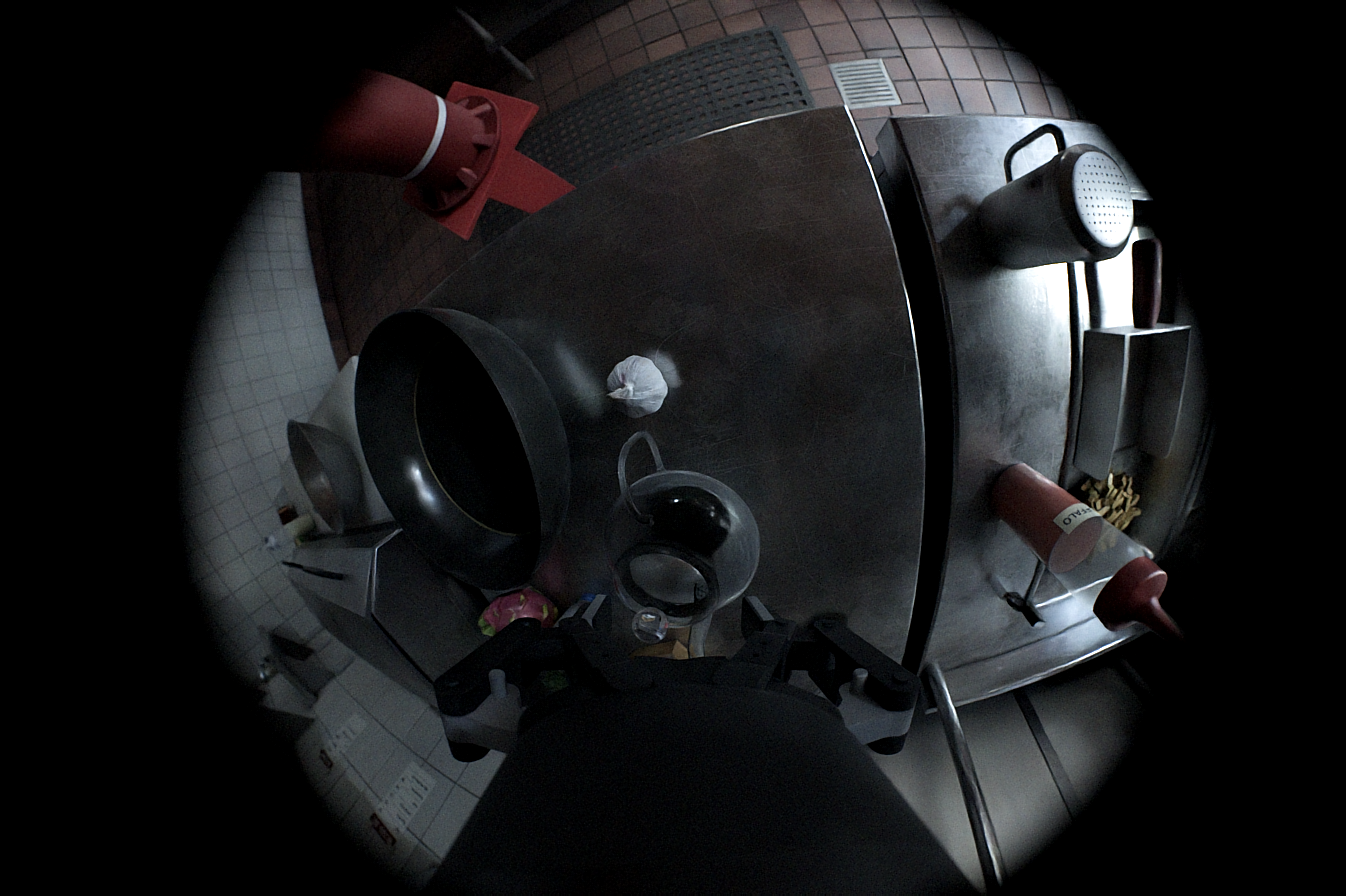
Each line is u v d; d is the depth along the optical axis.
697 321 0.255
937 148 0.145
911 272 0.232
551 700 0.064
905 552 0.301
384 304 1.295
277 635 0.720
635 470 0.321
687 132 0.807
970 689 0.307
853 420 0.262
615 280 0.252
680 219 0.223
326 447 0.342
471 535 0.391
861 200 0.189
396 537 0.383
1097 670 0.263
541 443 0.247
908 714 0.062
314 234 1.086
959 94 0.521
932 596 0.322
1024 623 0.298
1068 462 0.210
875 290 0.217
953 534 0.272
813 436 0.275
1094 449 0.217
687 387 0.279
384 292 1.264
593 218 0.231
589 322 0.271
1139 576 0.085
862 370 0.244
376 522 0.516
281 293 0.959
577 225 0.236
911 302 0.255
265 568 0.835
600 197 0.222
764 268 0.228
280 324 0.986
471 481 0.373
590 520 0.359
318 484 0.414
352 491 0.394
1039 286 0.166
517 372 0.237
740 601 0.366
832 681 0.101
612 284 0.254
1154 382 0.171
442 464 0.376
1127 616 0.087
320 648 0.883
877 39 0.497
